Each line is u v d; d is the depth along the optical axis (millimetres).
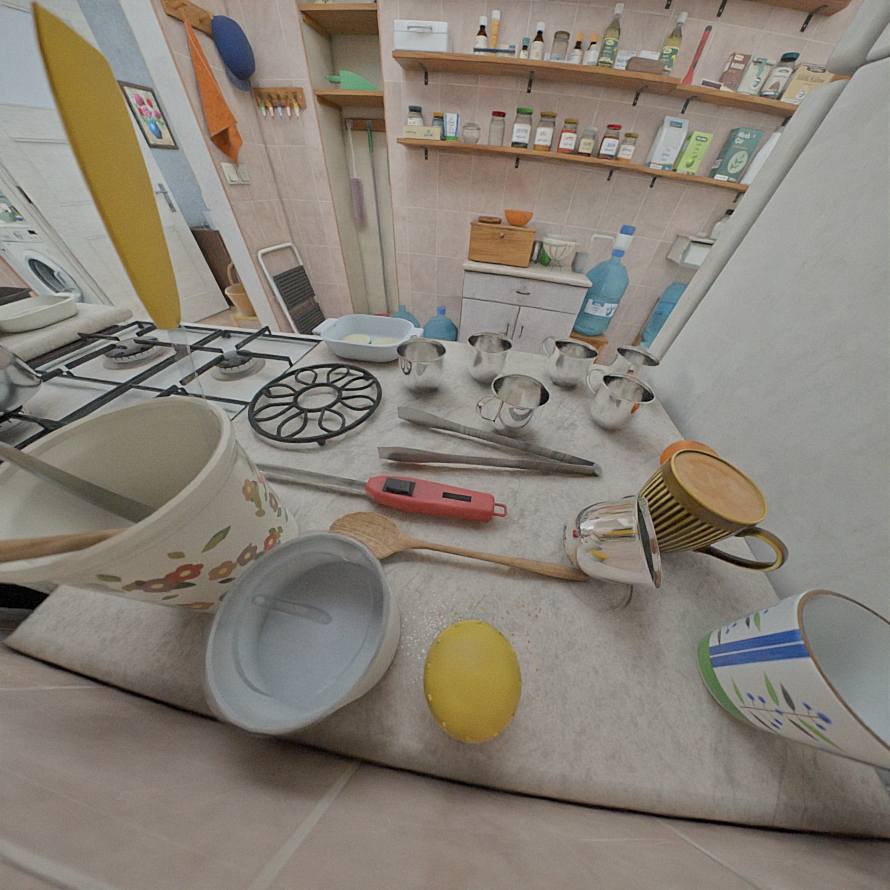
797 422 256
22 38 1194
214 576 153
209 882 59
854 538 200
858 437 207
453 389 422
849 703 141
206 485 125
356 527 247
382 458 308
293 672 145
